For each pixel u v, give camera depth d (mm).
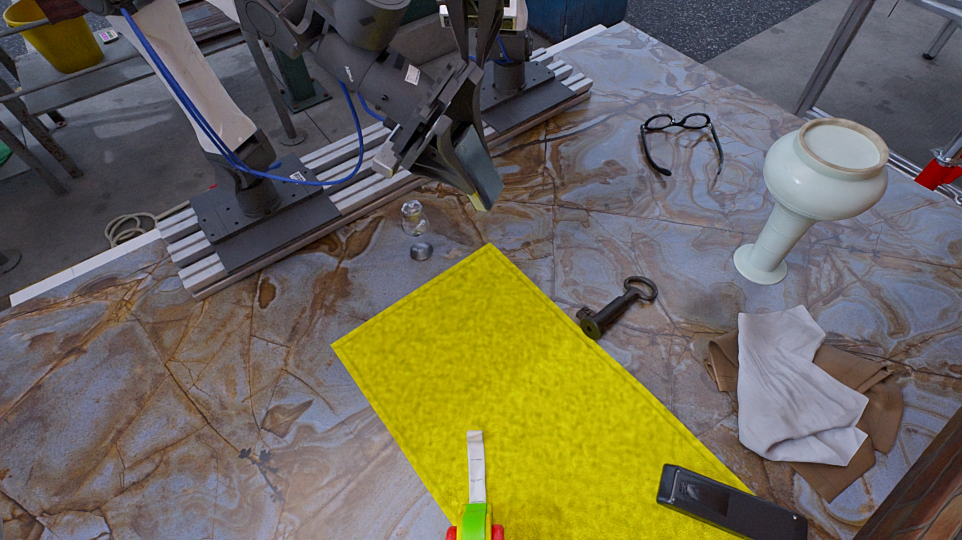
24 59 2139
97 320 781
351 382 709
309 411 686
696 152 971
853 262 808
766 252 758
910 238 834
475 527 535
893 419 656
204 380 717
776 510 579
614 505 602
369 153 934
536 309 767
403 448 649
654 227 863
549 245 845
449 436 656
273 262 839
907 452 633
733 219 869
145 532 602
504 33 898
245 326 768
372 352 731
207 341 754
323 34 461
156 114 2394
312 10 440
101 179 2136
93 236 1946
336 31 461
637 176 937
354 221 889
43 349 753
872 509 596
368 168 914
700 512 579
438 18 2474
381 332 750
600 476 622
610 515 596
